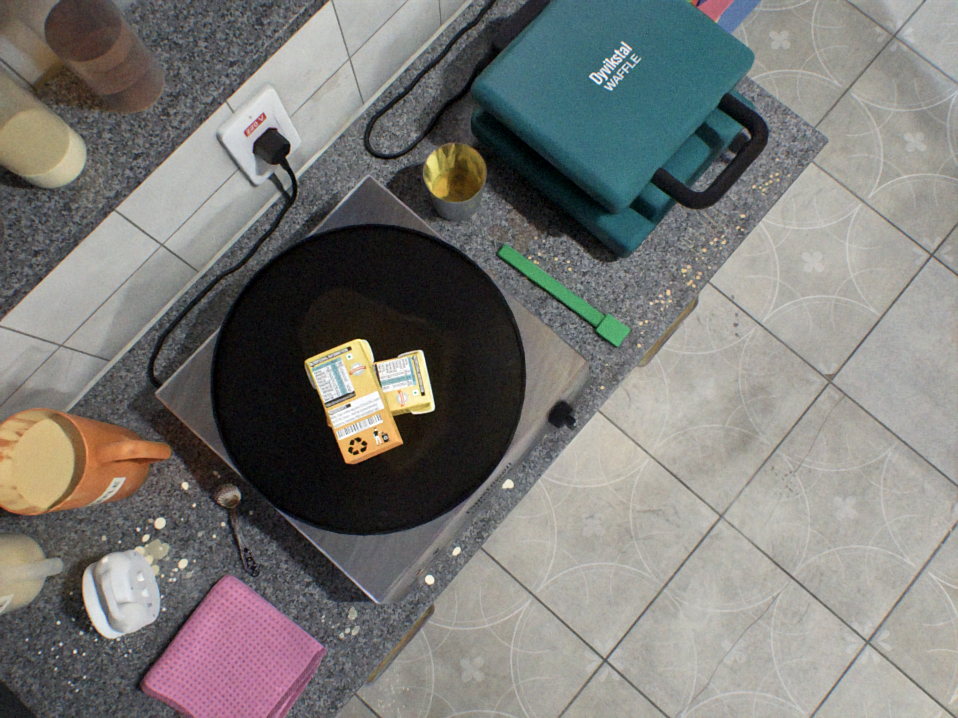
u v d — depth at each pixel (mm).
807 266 1761
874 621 1624
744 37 1863
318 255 703
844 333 1734
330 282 699
